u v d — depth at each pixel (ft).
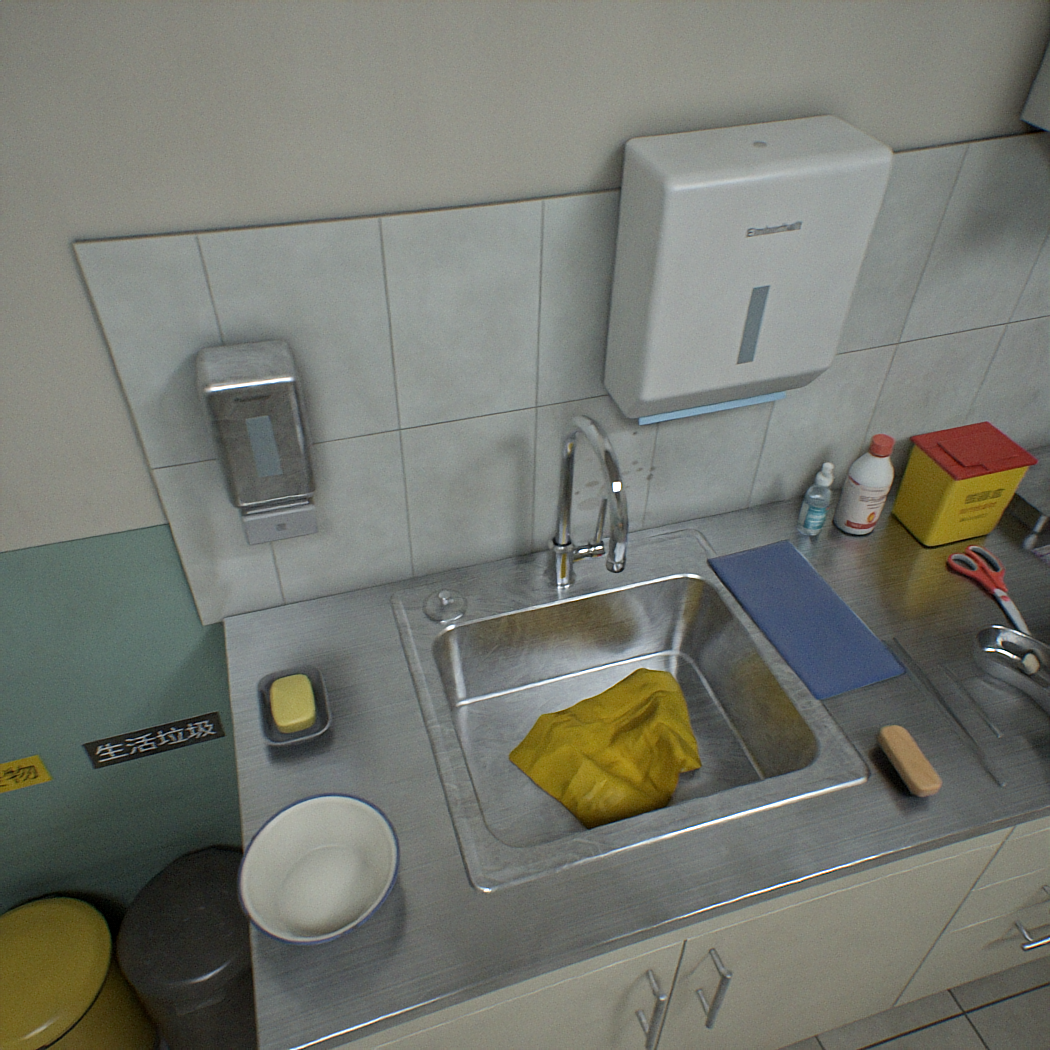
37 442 3.654
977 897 4.721
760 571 4.787
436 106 3.298
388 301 3.682
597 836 3.630
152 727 4.870
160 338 3.498
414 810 3.711
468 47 3.211
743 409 4.692
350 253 3.508
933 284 4.551
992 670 4.254
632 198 3.556
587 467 4.610
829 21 3.566
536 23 3.232
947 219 4.319
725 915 3.880
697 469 4.872
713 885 3.500
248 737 3.968
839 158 3.444
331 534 4.370
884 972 5.070
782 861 3.580
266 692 4.112
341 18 3.040
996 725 4.093
